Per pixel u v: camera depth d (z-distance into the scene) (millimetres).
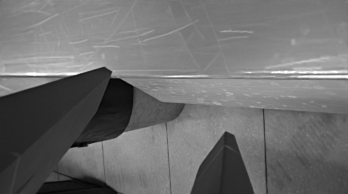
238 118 1315
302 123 1159
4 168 51
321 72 198
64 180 2094
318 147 1133
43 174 70
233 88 327
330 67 194
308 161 1158
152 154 1632
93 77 70
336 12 189
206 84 339
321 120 1118
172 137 1540
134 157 1716
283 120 1200
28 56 410
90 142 1318
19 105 59
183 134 1498
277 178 1236
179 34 261
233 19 230
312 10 197
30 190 69
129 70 300
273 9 212
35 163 62
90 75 70
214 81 326
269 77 220
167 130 1555
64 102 63
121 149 1773
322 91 276
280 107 332
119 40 305
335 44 191
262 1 216
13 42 430
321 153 1128
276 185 1242
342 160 1089
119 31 304
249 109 1282
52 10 368
